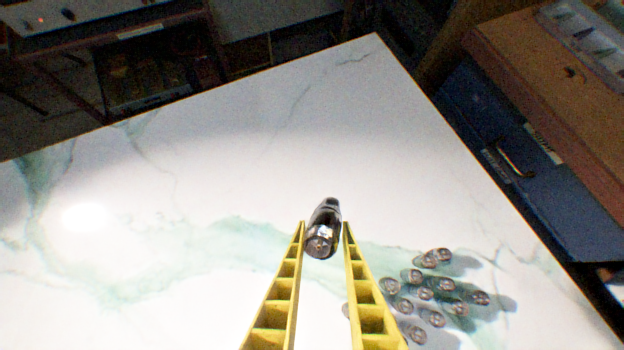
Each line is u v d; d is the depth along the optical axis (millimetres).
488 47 527
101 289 439
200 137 553
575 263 1197
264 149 549
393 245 487
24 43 606
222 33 1254
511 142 589
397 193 526
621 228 440
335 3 1384
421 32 816
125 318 425
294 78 622
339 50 661
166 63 921
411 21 839
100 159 525
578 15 571
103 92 954
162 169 523
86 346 409
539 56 523
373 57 657
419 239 493
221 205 501
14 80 1511
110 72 989
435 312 398
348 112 593
